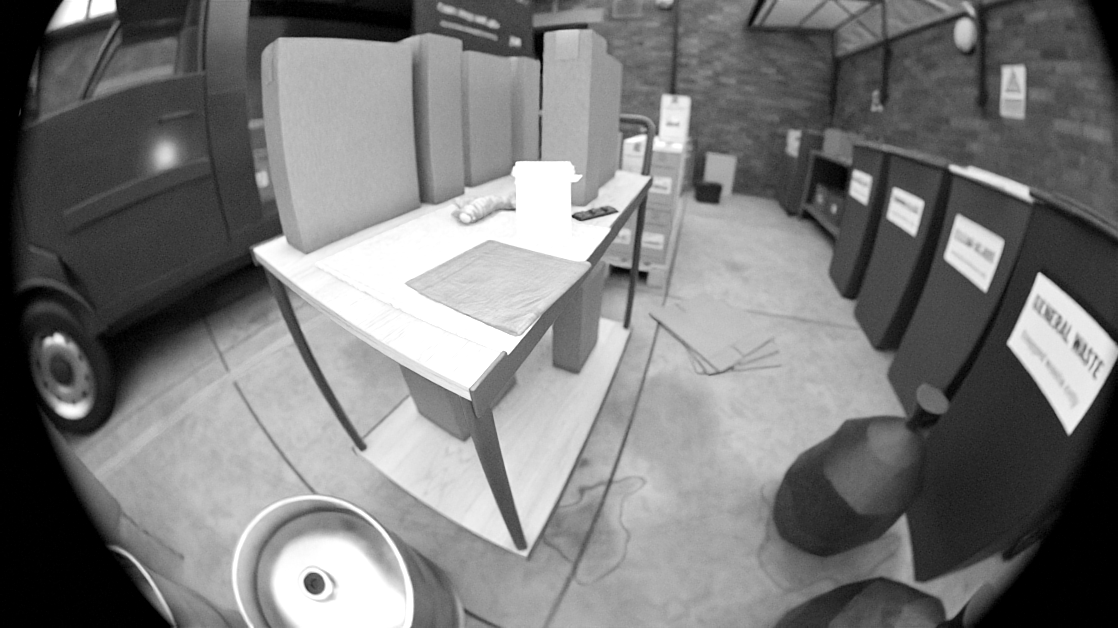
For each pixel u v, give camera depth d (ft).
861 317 4.626
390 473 1.921
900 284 3.547
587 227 1.791
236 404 2.414
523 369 3.292
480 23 7.758
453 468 2.097
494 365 0.802
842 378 3.548
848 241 5.691
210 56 2.358
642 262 6.187
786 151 11.898
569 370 3.282
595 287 3.182
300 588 0.579
